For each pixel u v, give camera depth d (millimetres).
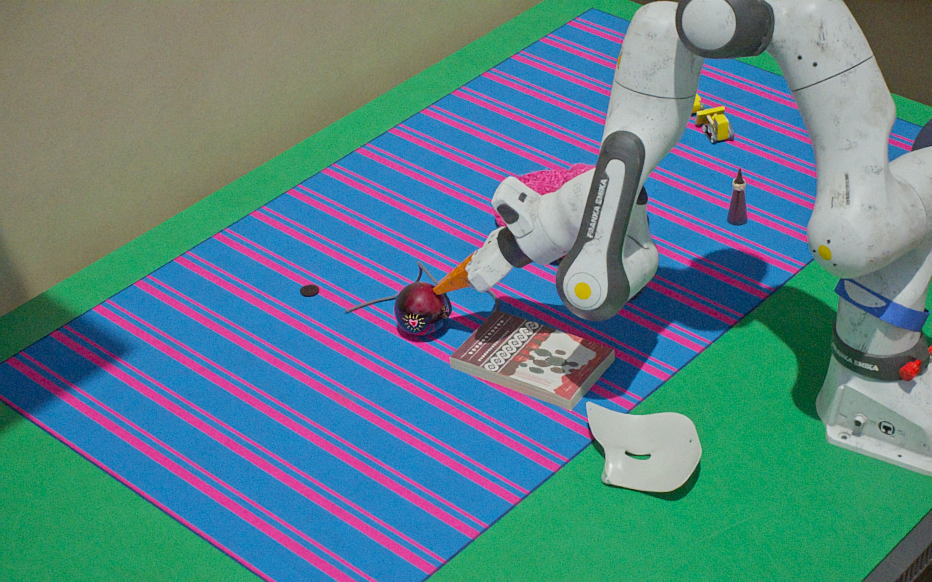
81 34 2679
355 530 2286
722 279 2680
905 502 2279
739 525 2260
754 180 2892
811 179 2886
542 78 3191
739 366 2514
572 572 2208
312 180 2957
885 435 2348
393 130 3072
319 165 2995
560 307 2644
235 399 2509
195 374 2559
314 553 2256
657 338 2573
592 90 3148
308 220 2862
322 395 2507
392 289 2701
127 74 2778
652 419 2405
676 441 2364
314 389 2518
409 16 3224
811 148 2961
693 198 2859
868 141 2157
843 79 2151
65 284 2755
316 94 3121
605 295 2304
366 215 2866
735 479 2329
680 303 2637
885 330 2275
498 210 2420
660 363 2527
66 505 2352
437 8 3274
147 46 2786
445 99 3148
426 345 2587
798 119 3036
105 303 2708
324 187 2938
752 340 2560
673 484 2299
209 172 3000
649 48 2246
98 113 2766
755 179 2894
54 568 2259
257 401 2503
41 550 2286
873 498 2287
